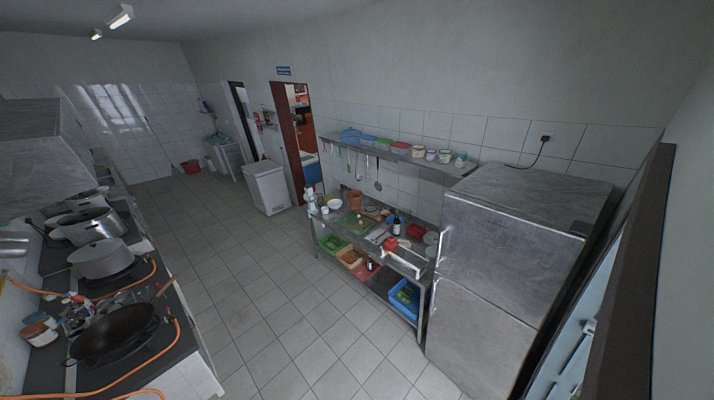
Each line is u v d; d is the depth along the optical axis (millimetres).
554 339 1152
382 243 2276
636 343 259
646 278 325
